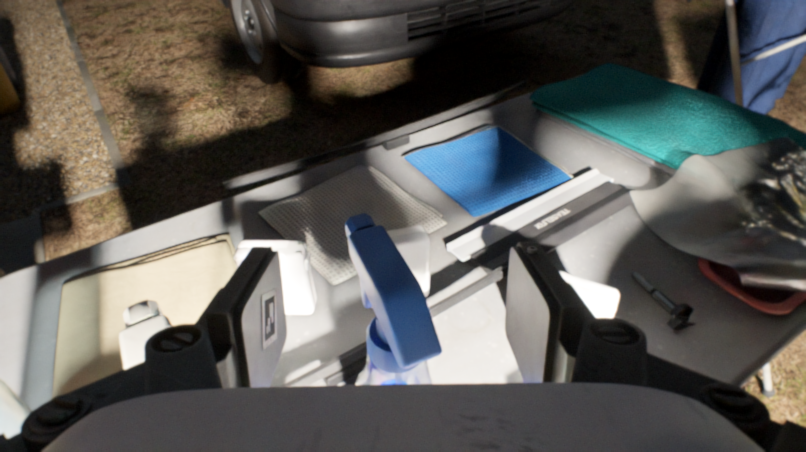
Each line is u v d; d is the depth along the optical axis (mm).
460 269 618
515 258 135
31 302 595
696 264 613
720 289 581
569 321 105
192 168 2197
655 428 63
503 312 563
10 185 2138
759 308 535
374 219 691
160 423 66
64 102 2768
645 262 619
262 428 63
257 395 72
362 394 71
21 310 586
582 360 90
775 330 533
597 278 600
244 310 107
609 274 604
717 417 67
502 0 2514
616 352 92
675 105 853
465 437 61
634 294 578
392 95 2715
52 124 2562
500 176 758
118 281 611
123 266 633
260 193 757
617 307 564
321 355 525
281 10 2177
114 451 61
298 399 70
